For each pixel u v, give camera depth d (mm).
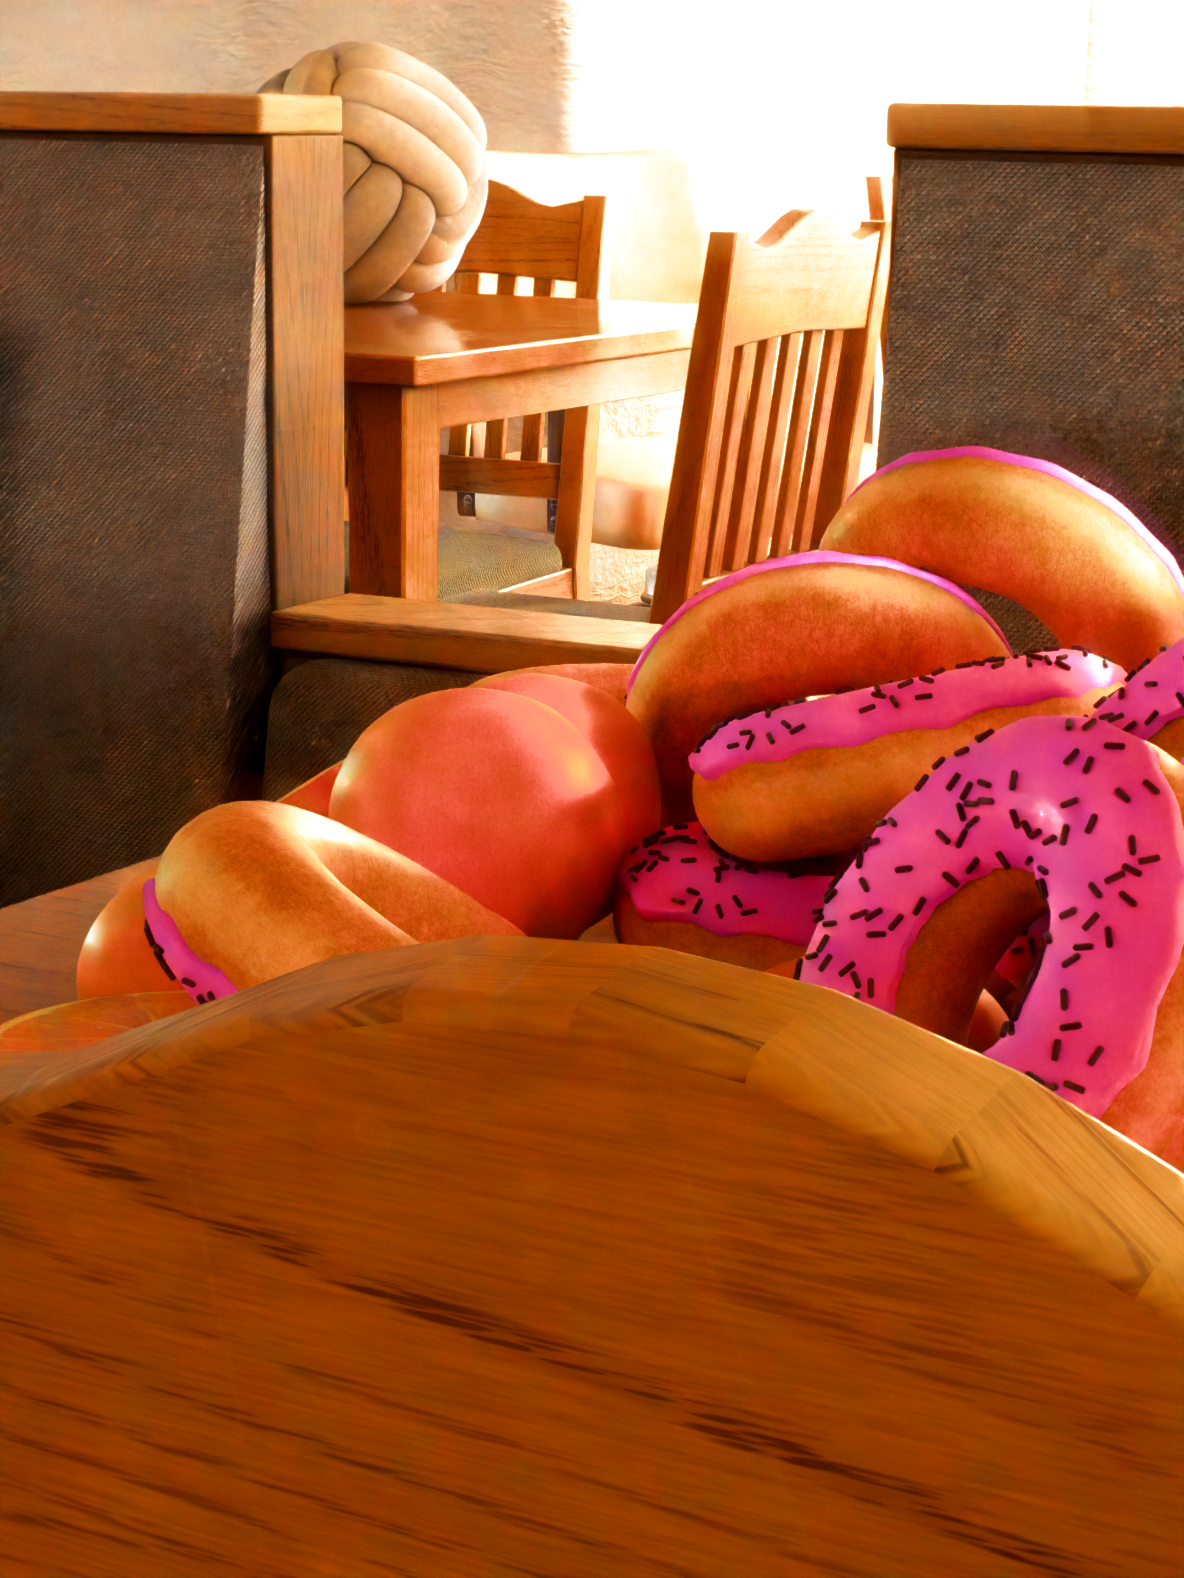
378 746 741
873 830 693
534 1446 350
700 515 2740
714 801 715
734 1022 327
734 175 5430
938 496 792
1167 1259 307
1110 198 1635
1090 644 793
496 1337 348
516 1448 352
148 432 1933
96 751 1965
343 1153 350
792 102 5596
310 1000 349
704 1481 339
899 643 776
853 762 687
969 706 685
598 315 3120
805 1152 319
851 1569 333
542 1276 342
